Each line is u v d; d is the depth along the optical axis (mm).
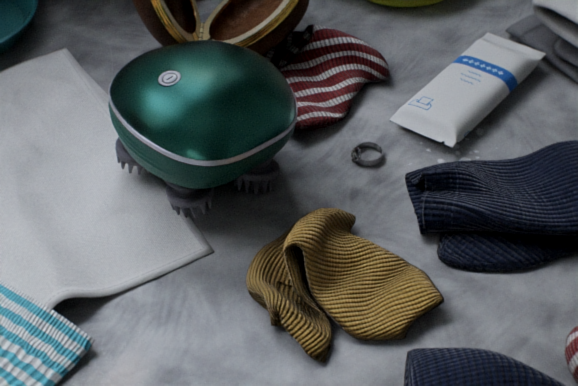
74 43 775
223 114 584
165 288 597
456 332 568
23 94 728
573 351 541
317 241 584
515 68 711
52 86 733
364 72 723
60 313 585
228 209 642
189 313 583
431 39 766
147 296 593
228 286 597
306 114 691
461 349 533
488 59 719
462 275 598
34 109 716
